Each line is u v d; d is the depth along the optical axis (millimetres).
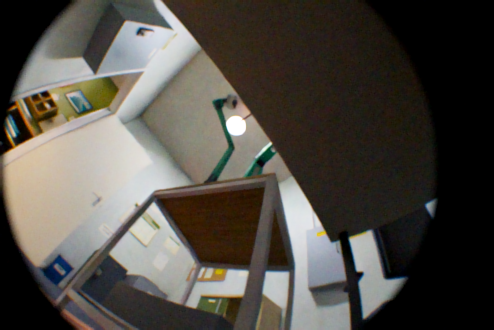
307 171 584
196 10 437
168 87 3168
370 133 453
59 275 1347
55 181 1526
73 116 2478
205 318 312
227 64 497
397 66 333
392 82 360
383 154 464
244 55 470
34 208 1248
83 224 2024
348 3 306
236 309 1479
